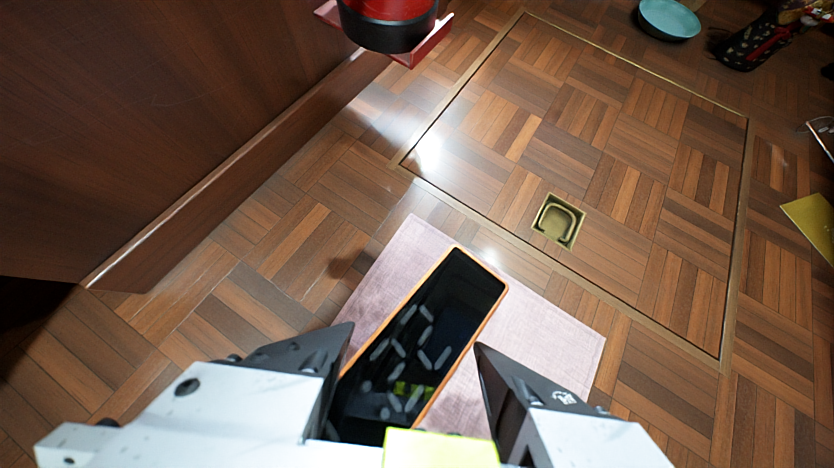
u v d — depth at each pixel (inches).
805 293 15.24
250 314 12.05
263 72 11.41
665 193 17.02
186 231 11.93
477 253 14.23
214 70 9.70
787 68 23.73
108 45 7.13
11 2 5.62
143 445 2.39
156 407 2.73
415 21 10.36
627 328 13.48
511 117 18.24
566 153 17.49
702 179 17.78
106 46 7.11
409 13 10.04
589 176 16.95
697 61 22.83
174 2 7.78
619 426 3.57
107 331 11.28
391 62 18.99
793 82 23.01
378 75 18.54
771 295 14.98
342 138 16.22
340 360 4.69
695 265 15.24
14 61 6.03
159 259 11.53
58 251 8.67
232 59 10.03
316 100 14.50
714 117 20.28
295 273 12.92
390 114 17.30
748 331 14.04
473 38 21.09
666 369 12.90
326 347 4.44
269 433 2.70
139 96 8.27
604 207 16.15
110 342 11.14
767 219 17.02
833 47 25.86
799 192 18.17
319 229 13.88
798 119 21.15
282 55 11.74
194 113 9.92
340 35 14.03
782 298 14.97
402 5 9.68
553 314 13.34
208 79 9.70
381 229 14.22
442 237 14.34
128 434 2.44
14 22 5.77
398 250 13.83
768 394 12.92
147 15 7.45
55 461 2.61
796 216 17.31
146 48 7.81
